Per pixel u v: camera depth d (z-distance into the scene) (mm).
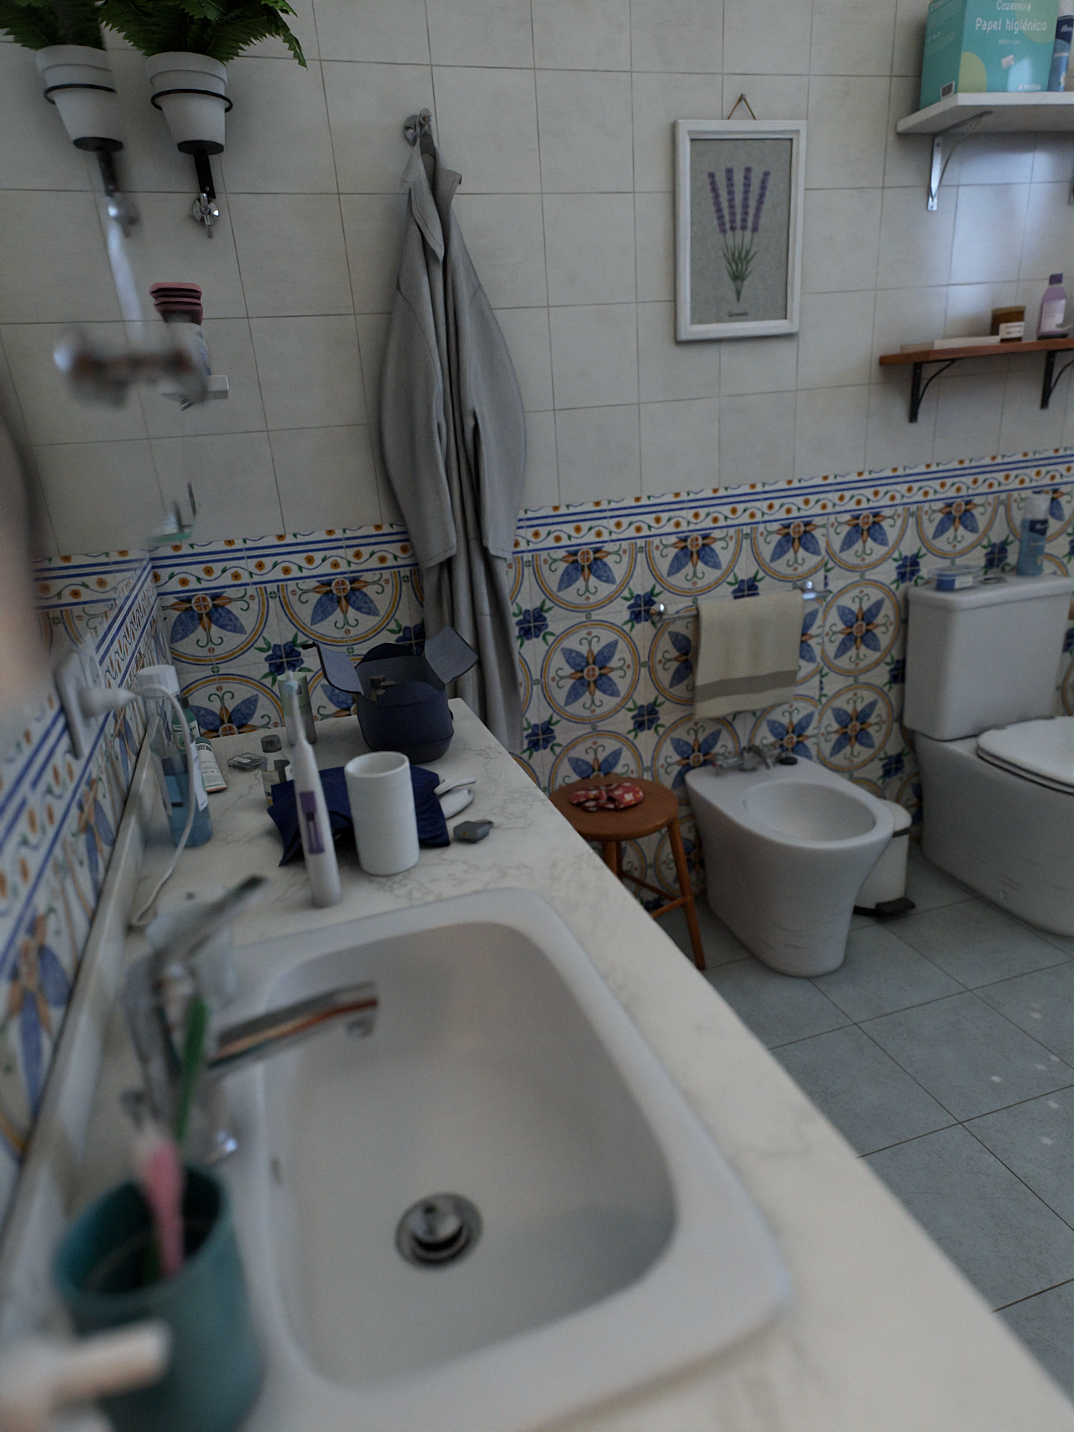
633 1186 616
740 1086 615
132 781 1101
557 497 1981
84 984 699
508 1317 606
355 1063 809
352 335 1752
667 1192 547
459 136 1708
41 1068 596
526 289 1828
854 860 1892
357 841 932
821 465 2164
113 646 1157
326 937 806
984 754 2193
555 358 1887
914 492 2271
